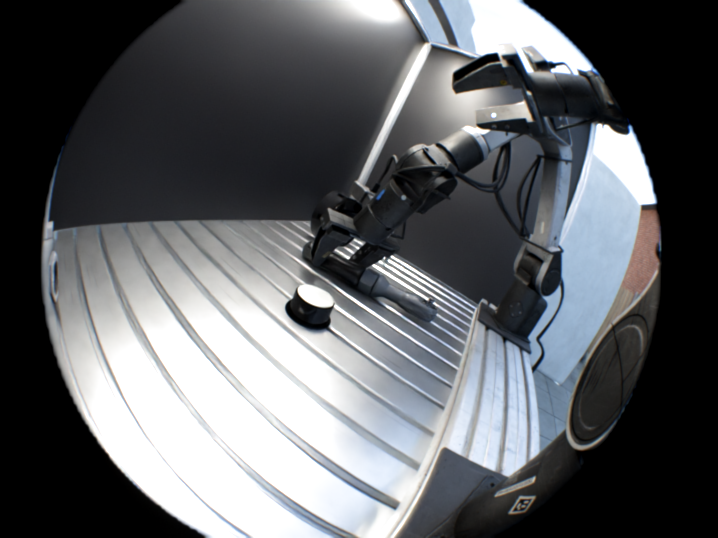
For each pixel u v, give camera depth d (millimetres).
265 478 135
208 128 361
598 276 2224
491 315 506
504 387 299
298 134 532
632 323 58
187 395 166
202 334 231
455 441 180
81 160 187
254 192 525
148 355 185
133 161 279
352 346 329
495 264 690
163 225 368
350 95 583
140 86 215
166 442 119
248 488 121
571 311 2428
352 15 413
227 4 217
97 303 175
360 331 361
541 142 386
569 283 2427
